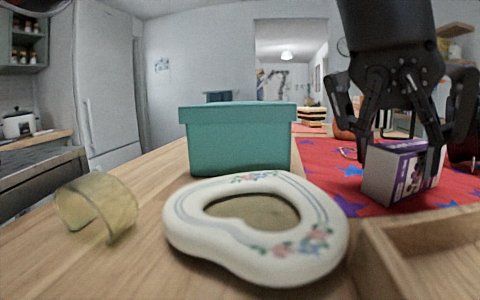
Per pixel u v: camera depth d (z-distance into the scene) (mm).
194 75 2486
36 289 63
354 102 473
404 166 140
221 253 91
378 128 520
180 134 2738
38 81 1060
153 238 128
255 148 228
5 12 564
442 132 115
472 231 76
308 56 5482
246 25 2209
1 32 581
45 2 173
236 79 2411
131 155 1573
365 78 147
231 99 2439
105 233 127
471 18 807
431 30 87
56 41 940
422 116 118
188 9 2240
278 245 87
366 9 99
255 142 226
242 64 2350
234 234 97
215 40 2321
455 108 108
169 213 116
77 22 883
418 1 79
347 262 100
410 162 141
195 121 221
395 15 89
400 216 85
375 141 402
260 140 225
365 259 76
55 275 77
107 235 125
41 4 170
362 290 73
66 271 83
